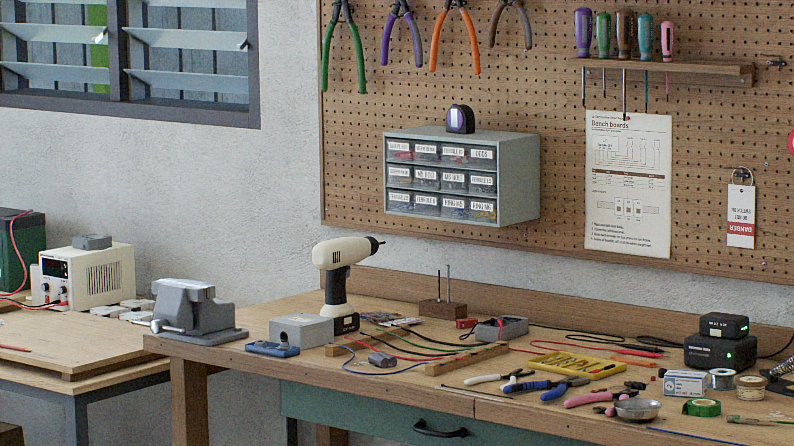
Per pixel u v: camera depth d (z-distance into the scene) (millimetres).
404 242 4213
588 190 3839
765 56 3532
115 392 4005
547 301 3953
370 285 4272
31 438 5208
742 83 3559
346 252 3879
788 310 3604
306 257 4418
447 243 4133
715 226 3657
